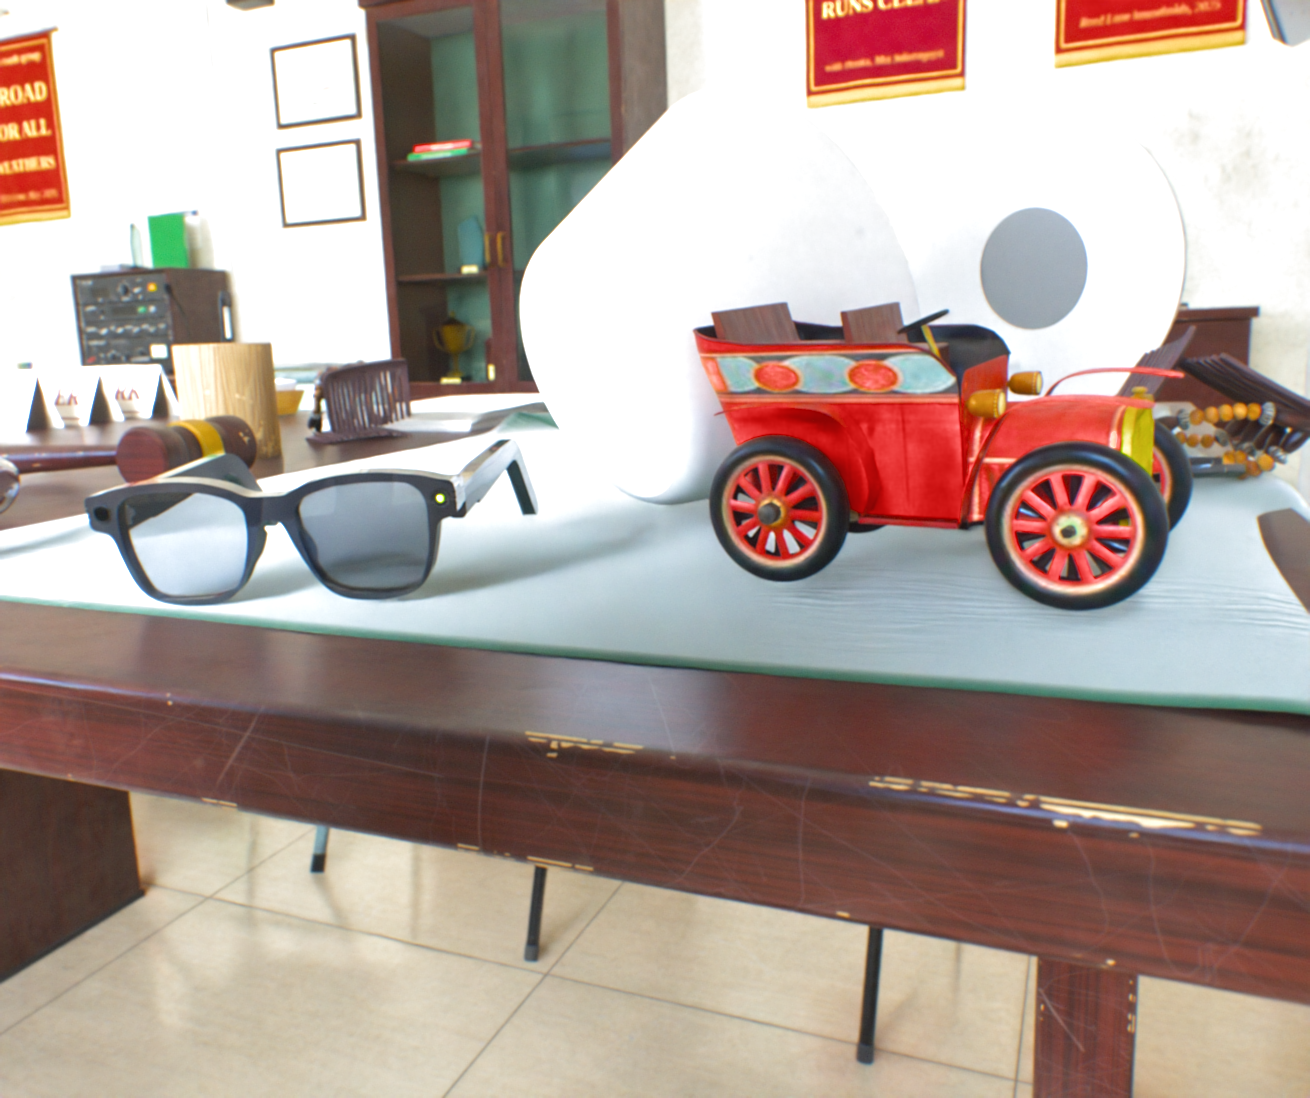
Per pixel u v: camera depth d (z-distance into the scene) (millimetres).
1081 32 3094
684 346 441
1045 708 278
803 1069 1263
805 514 374
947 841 233
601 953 1514
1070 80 3139
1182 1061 1251
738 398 384
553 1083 1255
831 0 3349
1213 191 3047
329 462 911
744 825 252
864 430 365
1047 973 417
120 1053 1339
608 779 264
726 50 3515
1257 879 210
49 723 344
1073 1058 419
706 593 409
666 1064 1280
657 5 3495
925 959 1470
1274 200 2993
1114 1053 413
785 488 375
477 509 628
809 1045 1304
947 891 235
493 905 1653
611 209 466
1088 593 328
